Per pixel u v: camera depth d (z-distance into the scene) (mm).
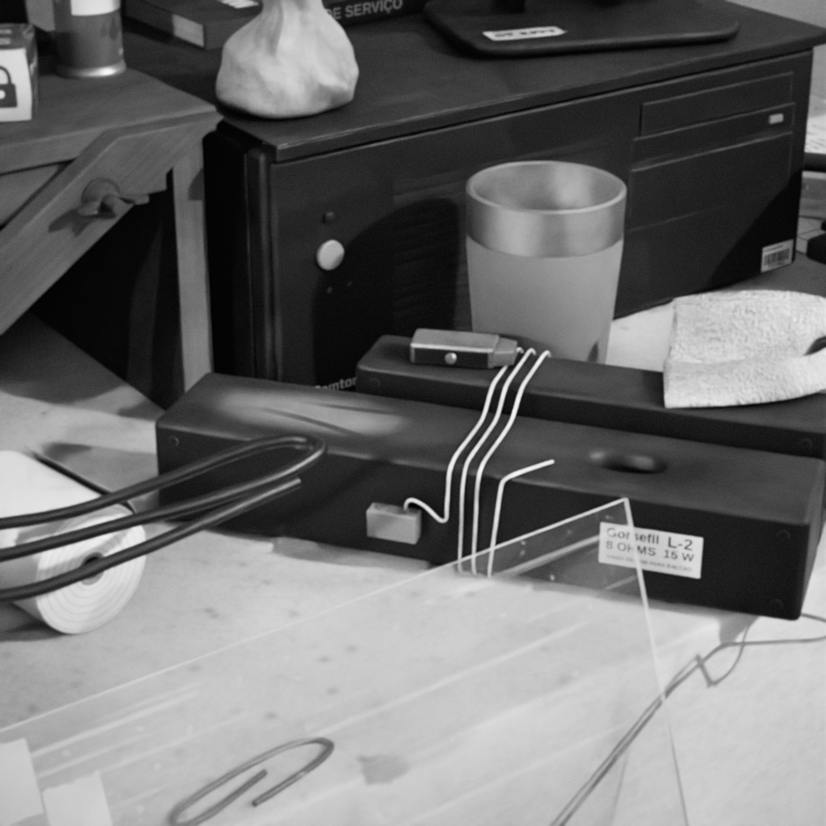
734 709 914
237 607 889
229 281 1056
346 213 1031
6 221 943
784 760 959
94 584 860
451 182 1070
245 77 1009
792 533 848
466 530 904
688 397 921
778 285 1279
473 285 1011
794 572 856
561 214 961
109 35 1030
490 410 957
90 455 1036
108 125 954
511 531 896
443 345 963
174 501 953
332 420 937
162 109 980
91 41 1025
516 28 1166
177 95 1005
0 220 941
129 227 1062
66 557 842
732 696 909
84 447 1045
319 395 965
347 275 1048
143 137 949
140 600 894
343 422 935
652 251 1193
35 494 856
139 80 1033
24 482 866
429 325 1098
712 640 882
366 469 907
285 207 1005
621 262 1179
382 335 1079
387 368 967
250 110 1010
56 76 1041
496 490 889
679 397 922
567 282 980
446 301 1100
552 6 1221
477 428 926
